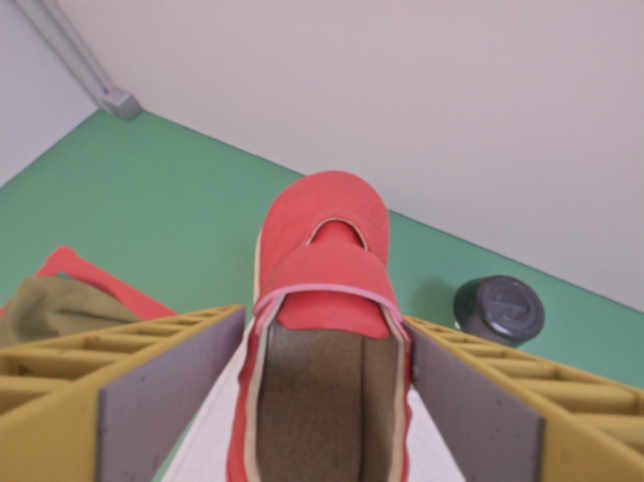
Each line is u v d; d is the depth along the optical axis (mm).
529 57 204
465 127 270
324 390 123
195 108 451
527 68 210
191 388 63
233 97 387
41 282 359
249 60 323
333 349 134
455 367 59
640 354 343
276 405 117
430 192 363
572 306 369
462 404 56
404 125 299
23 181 459
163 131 509
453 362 60
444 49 224
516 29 195
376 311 95
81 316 344
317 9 244
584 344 348
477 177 311
